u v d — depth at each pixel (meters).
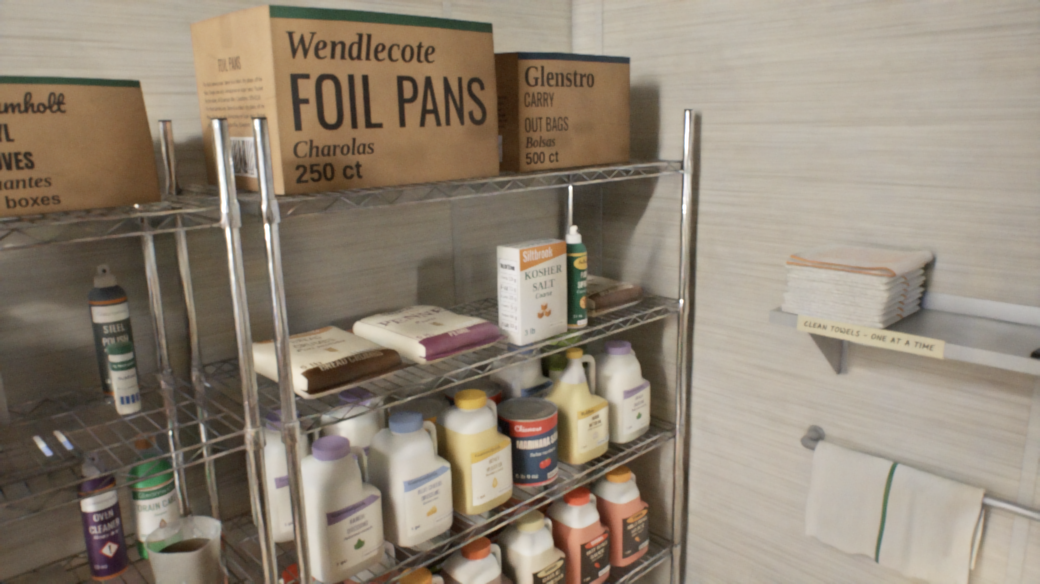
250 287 1.733
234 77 1.375
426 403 1.944
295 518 1.355
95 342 1.417
